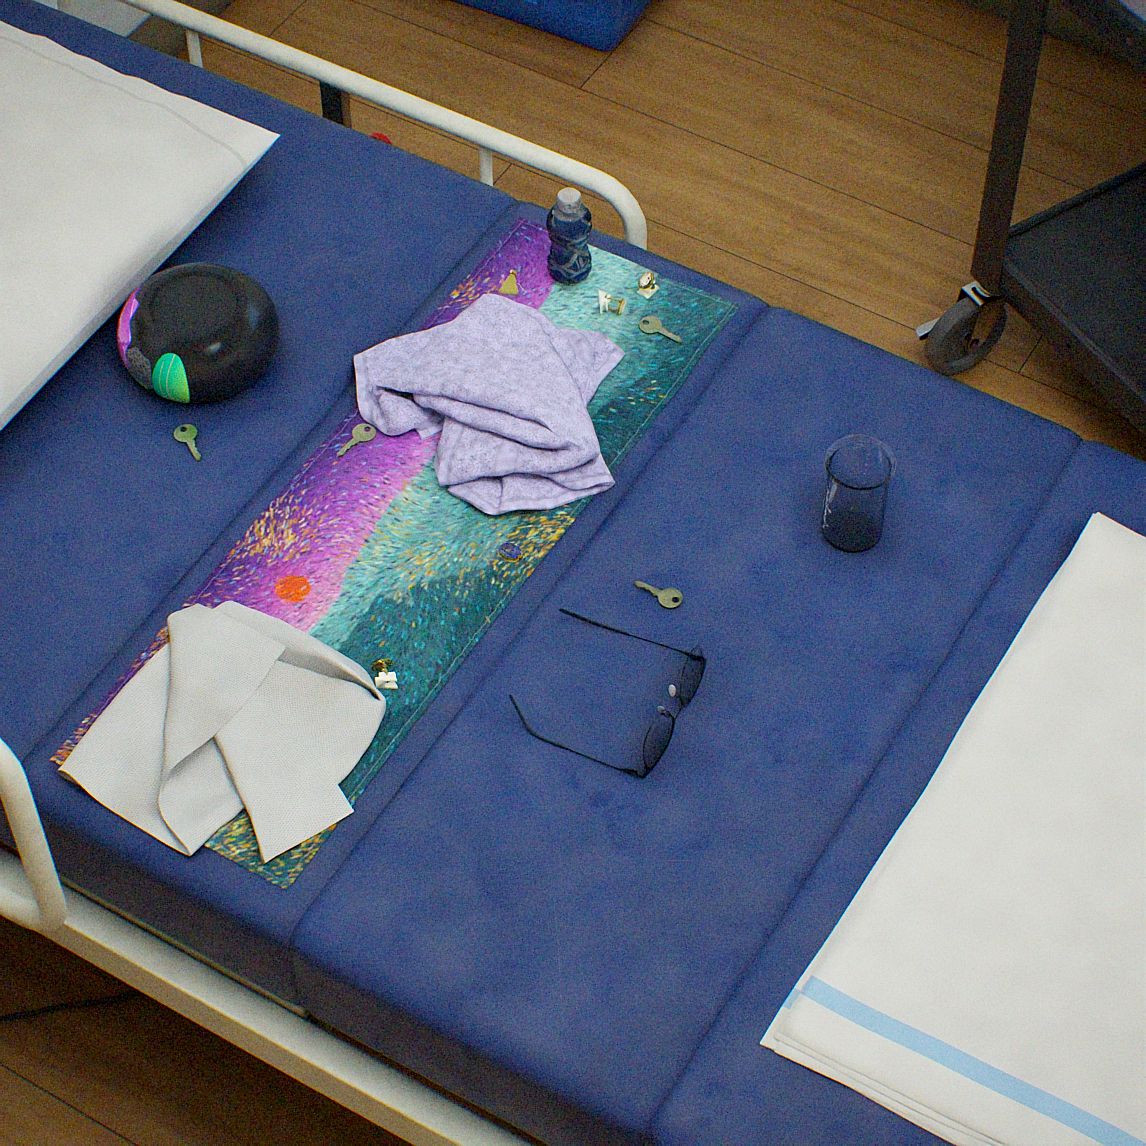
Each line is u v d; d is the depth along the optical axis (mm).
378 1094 2236
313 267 2637
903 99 3580
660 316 2591
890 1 3713
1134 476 2464
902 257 3387
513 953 2142
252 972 2245
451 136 3531
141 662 2326
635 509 2438
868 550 2407
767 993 2119
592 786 2245
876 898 2168
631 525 2426
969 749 2262
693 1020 2105
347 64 3626
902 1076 2065
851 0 3714
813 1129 2042
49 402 2523
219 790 2236
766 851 2204
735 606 2367
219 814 2211
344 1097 2273
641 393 2527
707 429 2500
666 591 2374
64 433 2498
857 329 3306
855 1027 2093
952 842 2202
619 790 2243
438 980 2126
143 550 2408
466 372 2461
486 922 2161
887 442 2490
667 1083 2072
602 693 2307
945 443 2489
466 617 2358
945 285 3355
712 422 2505
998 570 2399
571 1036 2094
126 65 2834
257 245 2657
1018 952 2137
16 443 2490
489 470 2421
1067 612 2354
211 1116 2622
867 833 2215
